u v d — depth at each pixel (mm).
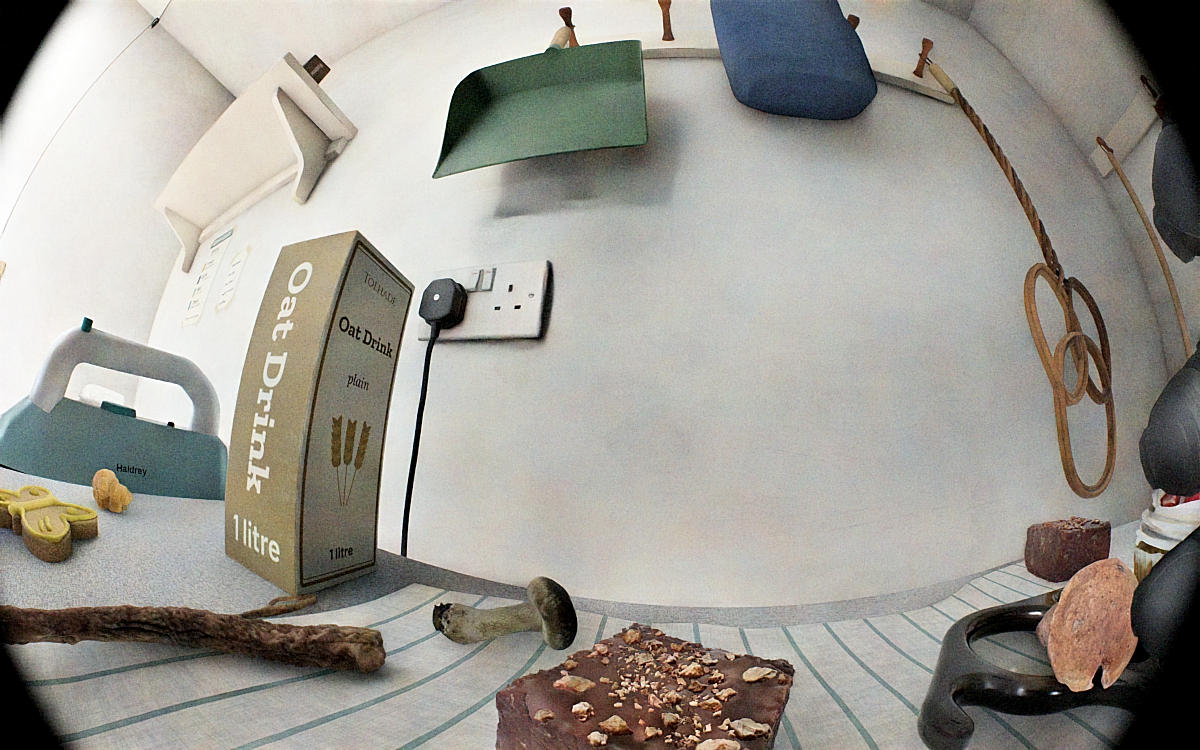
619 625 152
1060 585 60
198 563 96
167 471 164
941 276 270
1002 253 251
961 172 287
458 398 347
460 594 171
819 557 244
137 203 584
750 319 307
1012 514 190
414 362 369
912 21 390
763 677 56
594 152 395
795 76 267
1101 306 171
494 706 80
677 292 328
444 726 65
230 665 50
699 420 296
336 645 72
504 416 332
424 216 429
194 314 602
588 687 57
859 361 275
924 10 403
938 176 295
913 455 243
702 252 333
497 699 54
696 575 263
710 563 264
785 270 311
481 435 332
